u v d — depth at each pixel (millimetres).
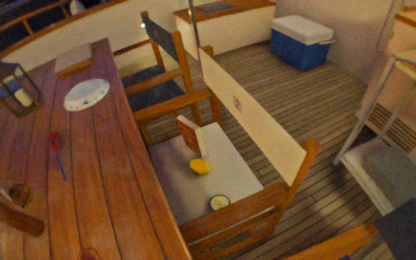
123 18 2073
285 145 461
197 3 2420
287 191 562
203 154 889
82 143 654
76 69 1028
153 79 992
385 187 944
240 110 630
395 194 882
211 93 887
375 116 1246
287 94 1779
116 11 1981
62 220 480
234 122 1635
